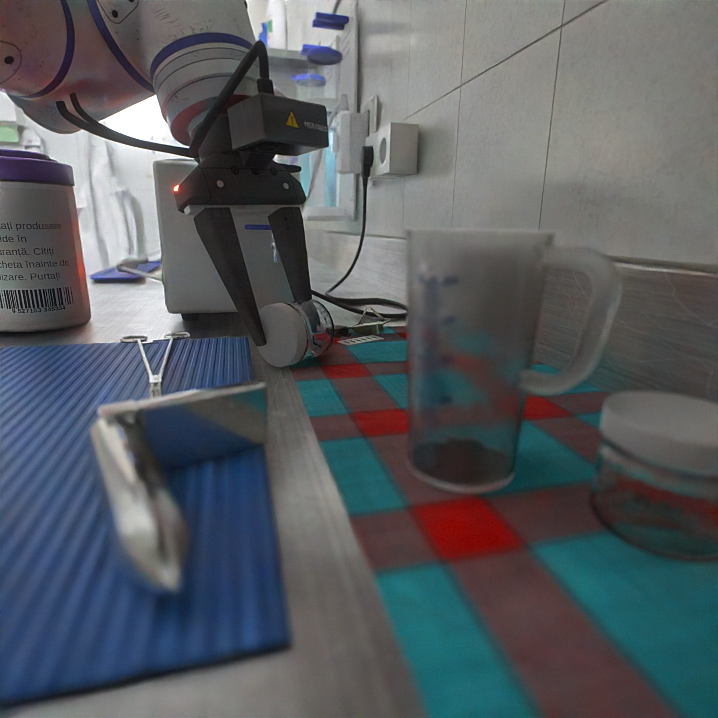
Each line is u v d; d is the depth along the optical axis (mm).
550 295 421
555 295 414
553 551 184
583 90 401
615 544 188
